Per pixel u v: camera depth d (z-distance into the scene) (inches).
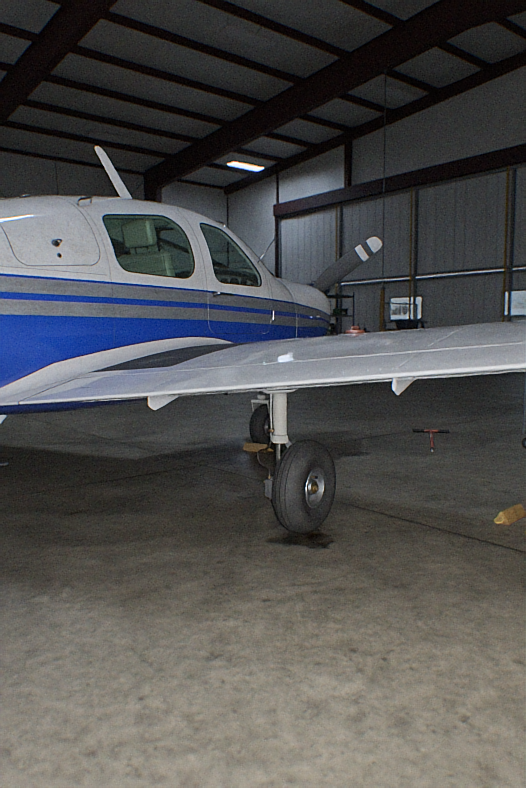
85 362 116.69
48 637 77.57
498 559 103.35
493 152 617.52
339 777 52.82
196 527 121.39
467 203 652.73
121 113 671.93
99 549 109.27
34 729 59.48
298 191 841.62
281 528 120.47
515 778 52.58
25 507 136.18
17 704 63.53
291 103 637.70
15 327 105.28
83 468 175.62
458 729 59.12
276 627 79.86
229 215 958.36
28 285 106.93
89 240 118.51
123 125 695.20
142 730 59.24
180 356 115.73
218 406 324.31
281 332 170.83
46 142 738.31
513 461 181.79
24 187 767.10
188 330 138.36
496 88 619.85
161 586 93.07
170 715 61.55
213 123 699.78
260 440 200.35
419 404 328.15
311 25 525.28
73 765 54.48
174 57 562.33
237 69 591.74
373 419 272.05
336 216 786.47
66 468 175.75
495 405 321.68
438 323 689.37
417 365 74.81
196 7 489.71
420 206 696.65
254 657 72.49
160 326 131.15
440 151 672.87
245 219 929.51
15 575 97.66
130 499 142.30
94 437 228.57
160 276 131.01
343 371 79.02
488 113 627.46
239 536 115.85
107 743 57.38
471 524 122.29
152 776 53.07
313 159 814.83
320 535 116.16
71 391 100.79
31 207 115.53
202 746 56.89
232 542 112.54
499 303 633.33
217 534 117.08
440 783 52.05
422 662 71.18
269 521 125.01
